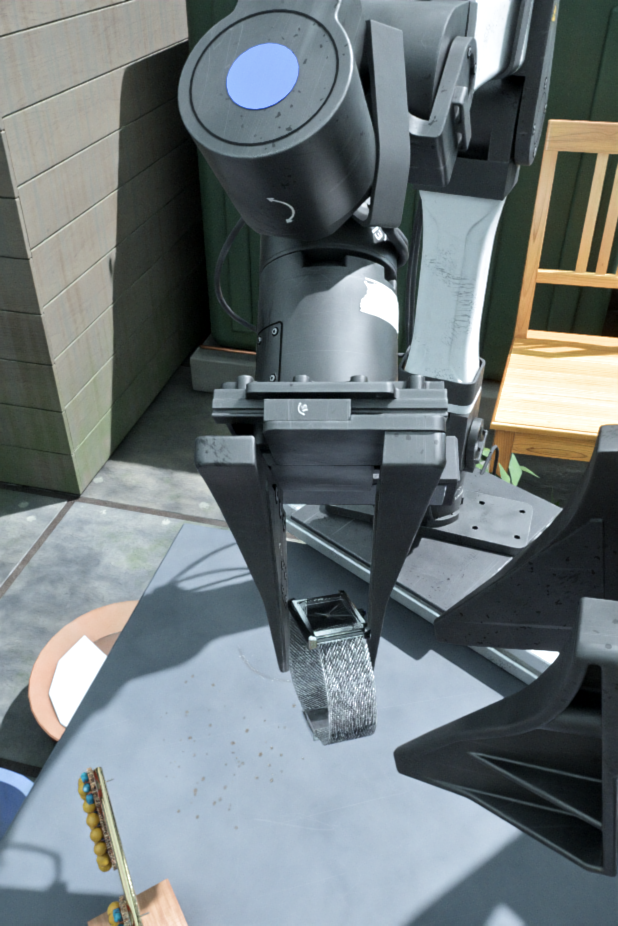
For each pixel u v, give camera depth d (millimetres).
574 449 1569
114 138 1963
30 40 1573
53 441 1977
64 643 1541
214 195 2175
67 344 1889
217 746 627
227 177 255
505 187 552
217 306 2381
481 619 330
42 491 2099
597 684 227
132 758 618
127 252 2124
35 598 1785
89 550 1913
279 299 299
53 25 1641
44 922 521
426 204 581
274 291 302
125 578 1837
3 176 1580
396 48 278
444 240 589
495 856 557
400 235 307
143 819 578
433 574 718
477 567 725
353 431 258
